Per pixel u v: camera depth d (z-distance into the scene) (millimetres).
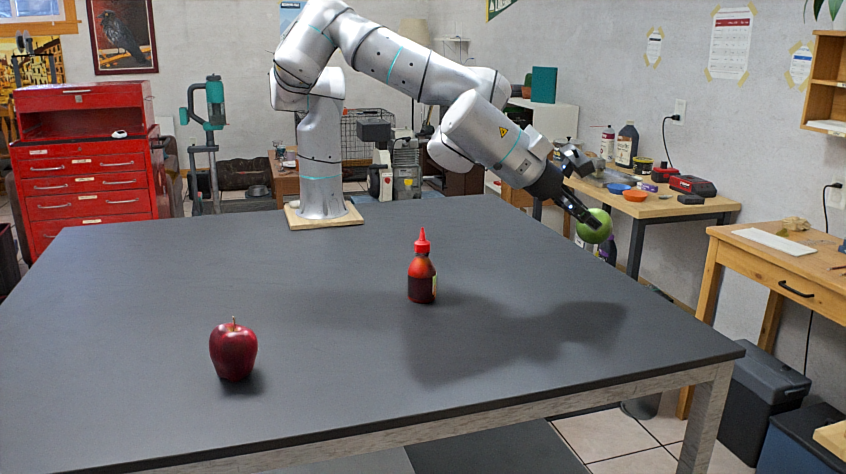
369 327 1100
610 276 1343
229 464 792
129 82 3012
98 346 1013
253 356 909
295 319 1127
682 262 2652
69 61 5125
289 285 1279
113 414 829
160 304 1179
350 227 1666
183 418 826
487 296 1235
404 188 2659
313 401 874
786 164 2055
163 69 5385
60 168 2800
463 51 5064
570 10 3359
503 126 1053
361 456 1480
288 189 4019
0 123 4694
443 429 884
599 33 3107
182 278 1308
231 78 5588
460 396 891
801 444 1642
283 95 1514
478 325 1112
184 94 5513
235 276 1322
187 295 1222
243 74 5607
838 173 1855
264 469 812
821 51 1748
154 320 1112
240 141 5810
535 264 1410
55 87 2816
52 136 2923
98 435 782
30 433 779
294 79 1272
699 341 1053
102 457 740
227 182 5241
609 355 1008
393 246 1521
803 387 1788
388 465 1449
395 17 5831
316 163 1642
